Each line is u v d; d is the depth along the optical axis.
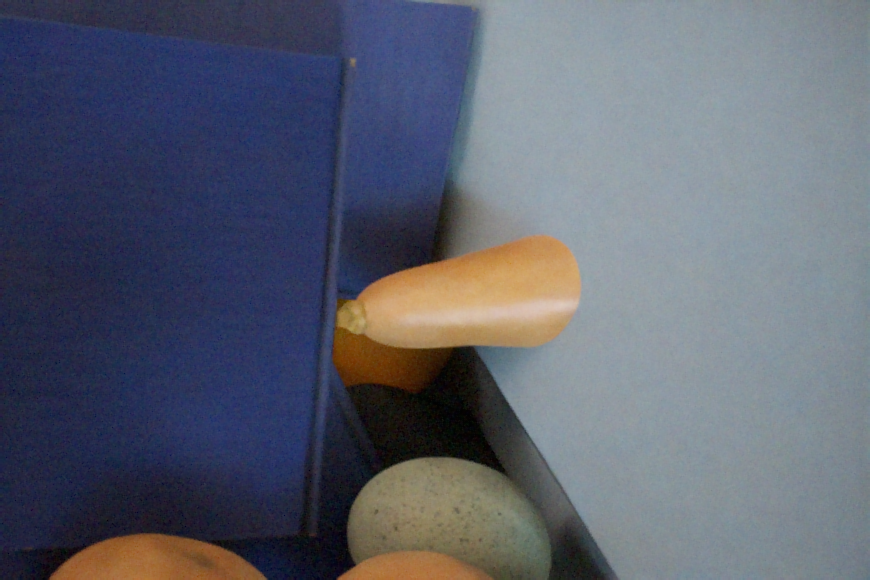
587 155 0.531
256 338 0.523
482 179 0.576
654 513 0.503
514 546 0.520
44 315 0.486
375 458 0.562
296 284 0.529
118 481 0.501
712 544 0.483
